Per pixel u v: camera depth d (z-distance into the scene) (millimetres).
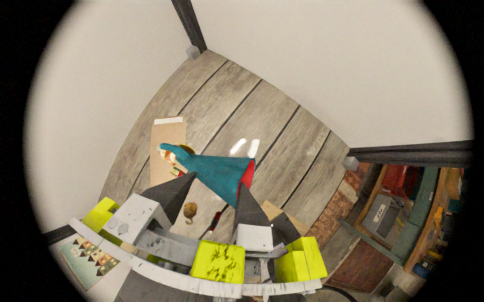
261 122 337
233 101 341
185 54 335
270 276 150
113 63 166
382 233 655
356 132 261
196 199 310
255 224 70
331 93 226
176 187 85
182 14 202
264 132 334
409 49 63
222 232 301
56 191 125
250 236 55
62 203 144
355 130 259
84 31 77
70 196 171
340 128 300
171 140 323
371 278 874
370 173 1051
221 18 207
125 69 202
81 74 116
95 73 142
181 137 326
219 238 299
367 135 237
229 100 341
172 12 194
